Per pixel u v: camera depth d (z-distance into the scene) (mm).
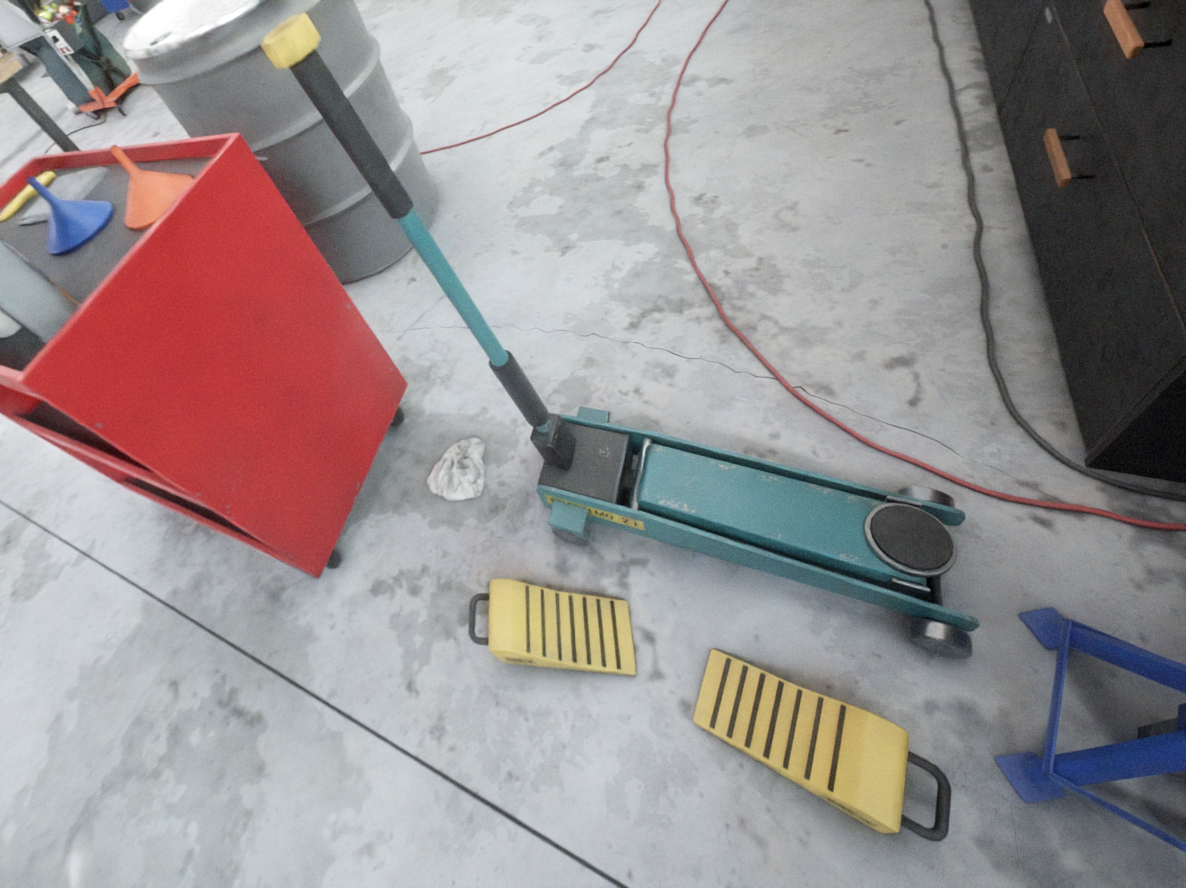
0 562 1618
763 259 1320
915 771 737
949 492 911
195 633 1247
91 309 680
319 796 965
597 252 1528
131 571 1423
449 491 1225
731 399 1138
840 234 1286
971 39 1518
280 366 960
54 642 1372
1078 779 646
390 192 665
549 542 1092
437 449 1319
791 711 785
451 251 1757
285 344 966
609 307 1396
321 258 1029
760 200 1434
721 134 1643
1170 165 740
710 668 874
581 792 845
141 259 730
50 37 3716
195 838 994
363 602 1152
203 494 842
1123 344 803
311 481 1050
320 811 951
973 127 1337
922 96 1455
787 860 729
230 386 870
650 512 972
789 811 756
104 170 1040
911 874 686
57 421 1163
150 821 1038
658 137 1738
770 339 1188
